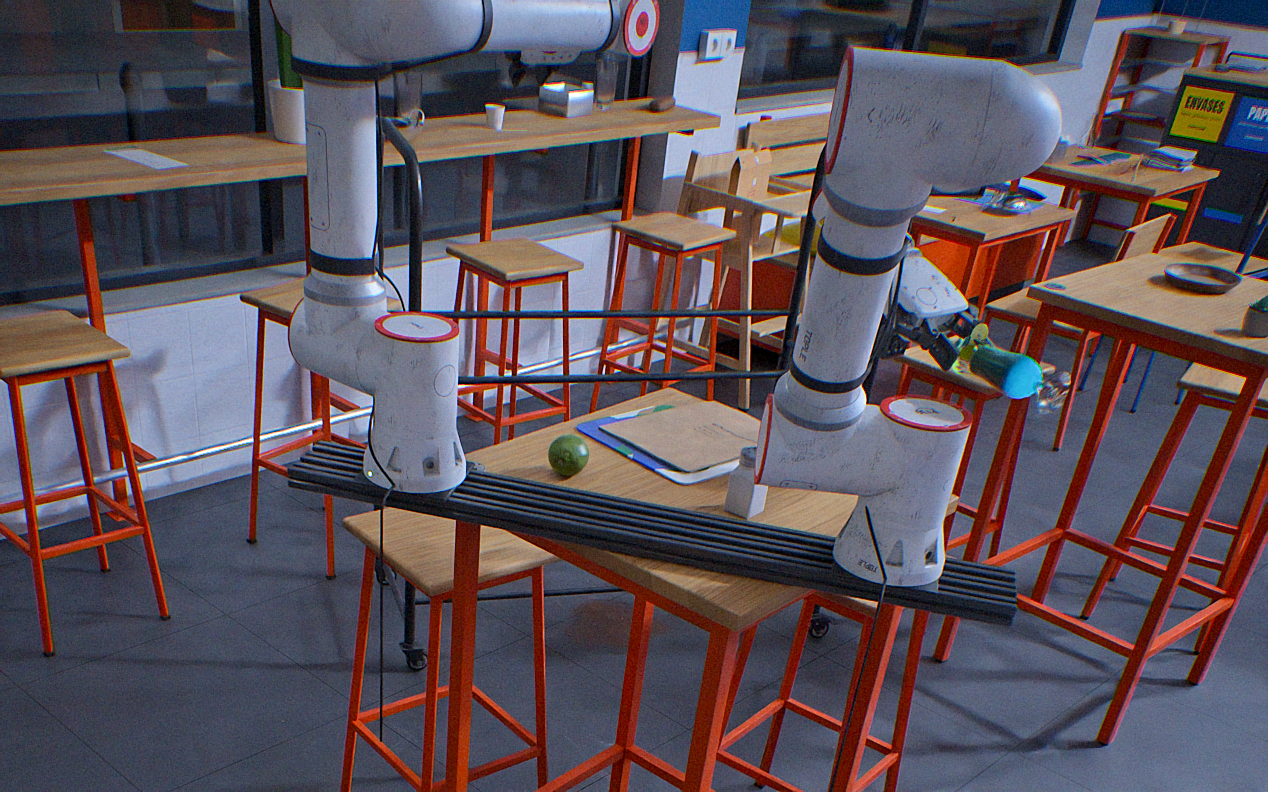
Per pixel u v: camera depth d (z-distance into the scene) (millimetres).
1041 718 3550
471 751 3204
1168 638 3378
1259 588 4313
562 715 3368
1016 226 5020
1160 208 7328
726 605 1727
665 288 5325
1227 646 3970
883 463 1656
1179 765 3417
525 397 5207
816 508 2006
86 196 3234
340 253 1770
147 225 5488
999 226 4993
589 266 5127
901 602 1759
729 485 1947
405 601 3355
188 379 4076
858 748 2353
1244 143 6956
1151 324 2980
